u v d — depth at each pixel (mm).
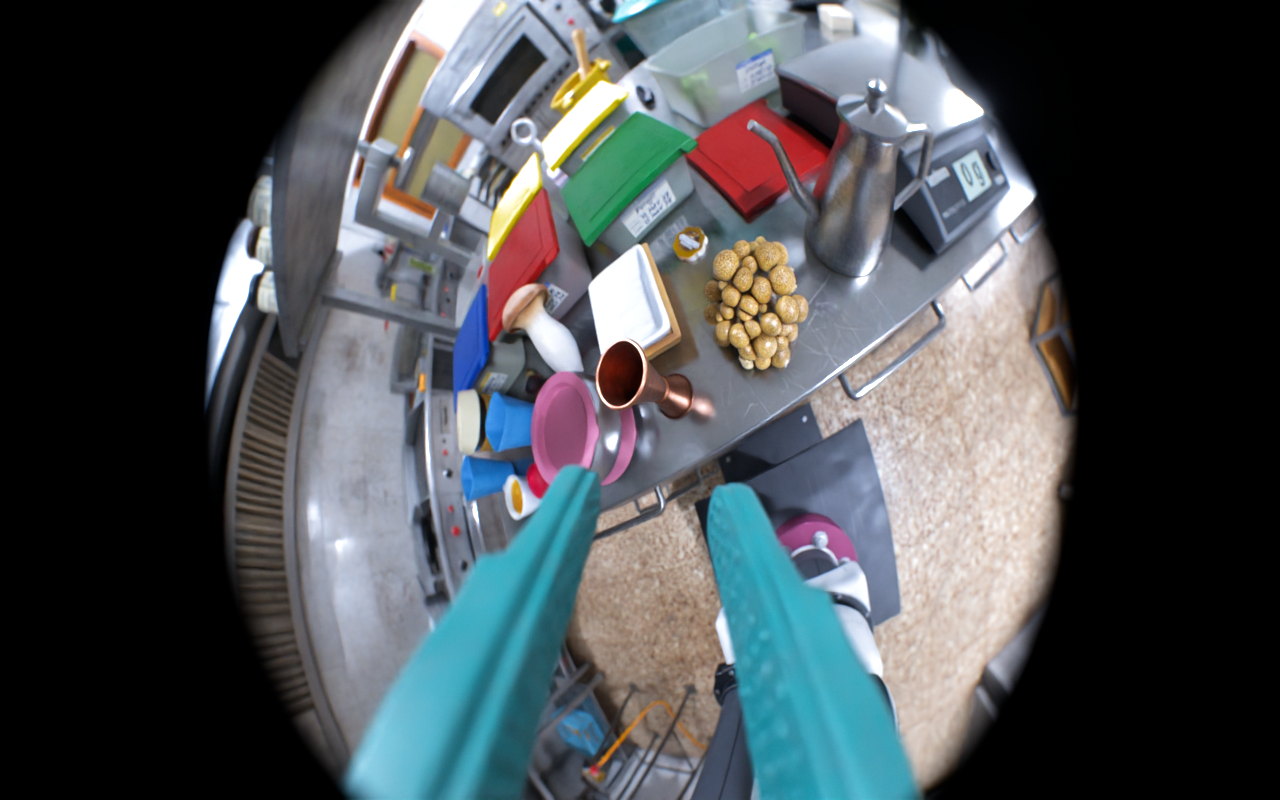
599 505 66
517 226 315
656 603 1208
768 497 364
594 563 1453
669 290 279
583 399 243
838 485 303
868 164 78
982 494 353
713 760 107
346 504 831
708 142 243
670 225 283
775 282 154
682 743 999
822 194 134
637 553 1292
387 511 1113
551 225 261
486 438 328
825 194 130
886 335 152
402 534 1157
